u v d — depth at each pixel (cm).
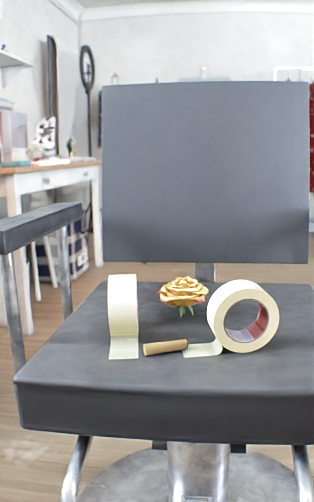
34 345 178.7
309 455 108.1
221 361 59.2
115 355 61.4
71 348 63.8
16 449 111.6
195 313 77.6
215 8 389.9
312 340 65.0
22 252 180.9
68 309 90.0
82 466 54.5
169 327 71.4
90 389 53.8
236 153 91.5
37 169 189.5
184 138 92.3
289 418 51.7
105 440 117.0
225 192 92.6
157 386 53.1
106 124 94.2
